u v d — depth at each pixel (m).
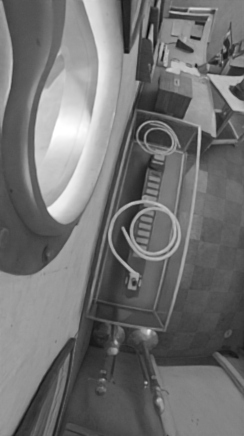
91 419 0.734
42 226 0.173
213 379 1.182
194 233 1.826
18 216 0.152
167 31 1.272
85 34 0.206
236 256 1.782
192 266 1.771
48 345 0.314
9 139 0.101
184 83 0.845
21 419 0.232
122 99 0.593
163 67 1.144
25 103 0.091
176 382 1.098
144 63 0.637
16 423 0.220
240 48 0.920
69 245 0.390
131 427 0.747
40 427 0.309
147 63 0.632
